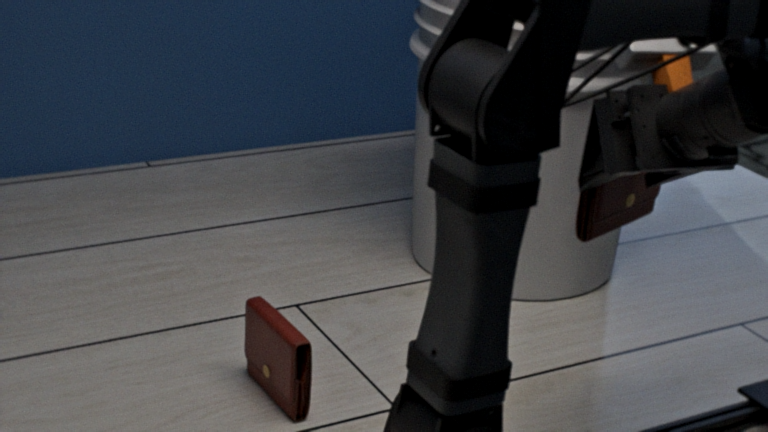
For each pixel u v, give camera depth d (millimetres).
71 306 1324
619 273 1504
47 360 1215
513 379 1245
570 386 1240
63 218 1541
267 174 1733
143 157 1740
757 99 898
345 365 1248
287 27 1774
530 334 1339
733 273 1528
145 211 1579
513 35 1276
